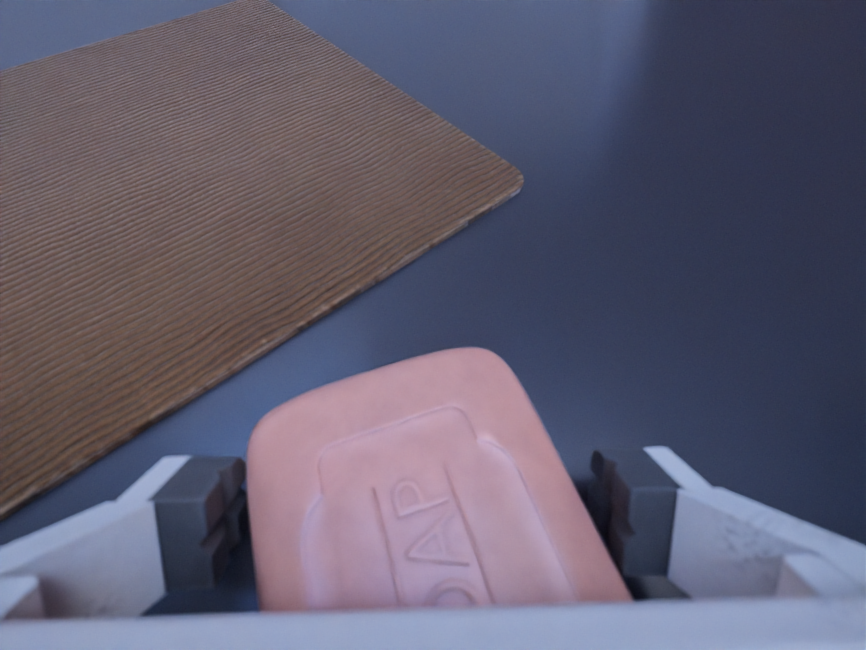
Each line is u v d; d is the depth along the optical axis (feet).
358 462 0.273
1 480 0.342
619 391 0.396
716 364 0.412
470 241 0.498
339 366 0.408
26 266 0.462
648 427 0.378
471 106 0.650
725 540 0.231
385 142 0.587
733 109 0.651
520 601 0.232
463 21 0.804
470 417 0.290
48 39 0.752
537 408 0.386
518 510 0.259
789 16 0.828
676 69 0.715
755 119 0.637
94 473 0.352
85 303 0.436
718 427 0.378
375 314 0.441
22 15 0.802
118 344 0.410
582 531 0.259
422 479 0.267
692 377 0.405
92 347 0.408
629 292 0.459
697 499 0.241
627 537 0.260
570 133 0.614
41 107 0.626
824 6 0.854
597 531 0.273
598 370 0.408
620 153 0.590
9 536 0.327
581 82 0.690
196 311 0.432
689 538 0.247
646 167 0.574
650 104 0.657
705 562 0.241
